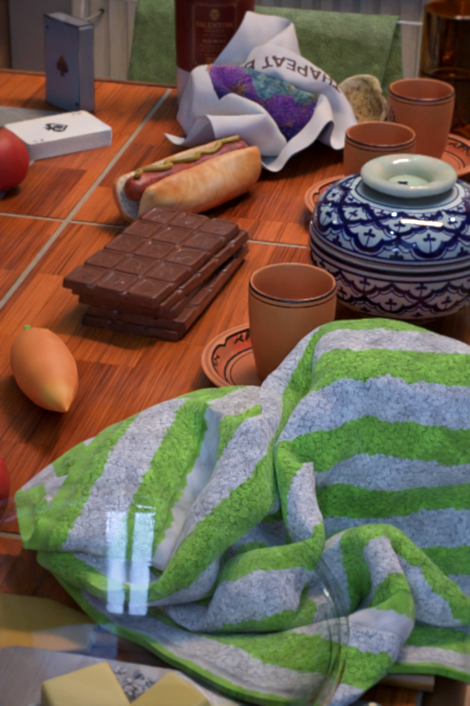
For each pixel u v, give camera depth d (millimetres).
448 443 860
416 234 1107
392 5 2560
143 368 1107
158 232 1225
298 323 1037
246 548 843
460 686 825
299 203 1375
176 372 1103
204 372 1104
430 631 847
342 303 1152
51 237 1304
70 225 1323
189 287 1165
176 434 886
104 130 1479
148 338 1147
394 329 892
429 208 1125
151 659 829
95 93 1619
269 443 852
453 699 812
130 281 1147
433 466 869
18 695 776
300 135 1432
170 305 1140
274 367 1060
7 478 914
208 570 821
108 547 834
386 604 792
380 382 851
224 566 836
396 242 1106
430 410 854
